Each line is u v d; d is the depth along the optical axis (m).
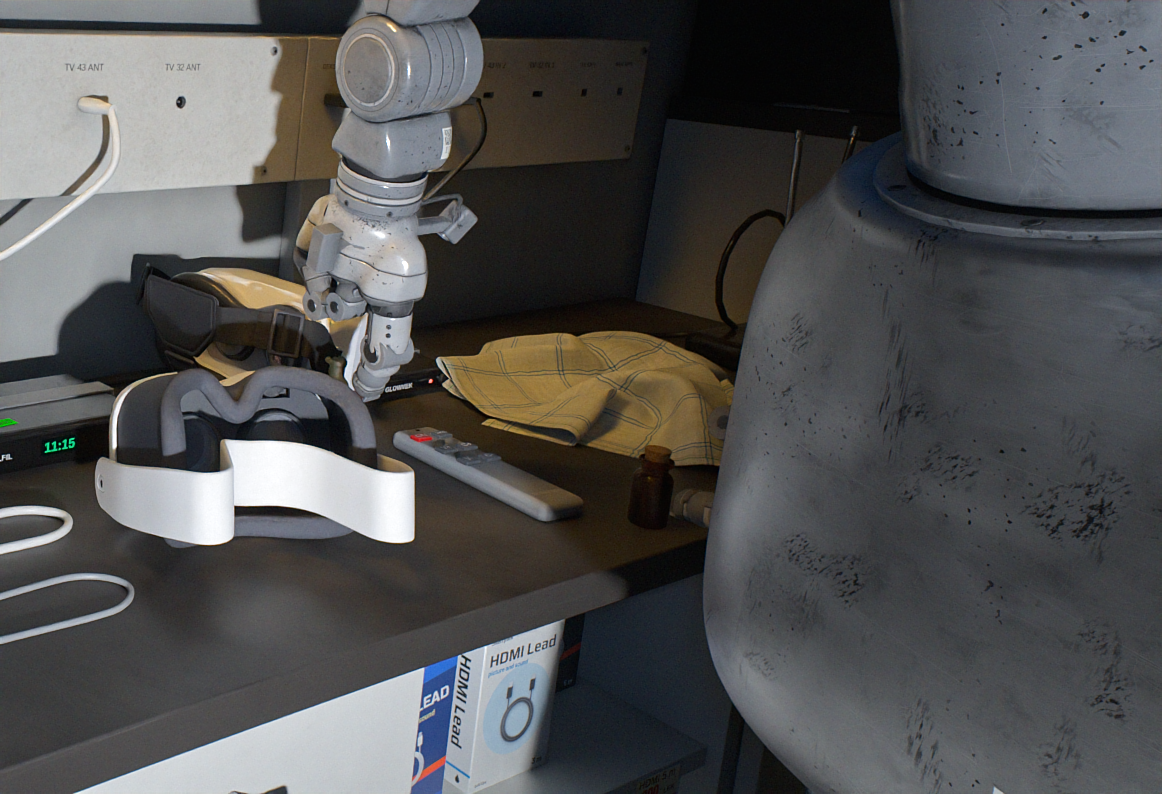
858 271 0.484
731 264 1.543
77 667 0.701
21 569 0.810
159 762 0.697
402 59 0.804
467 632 0.789
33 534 0.861
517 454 1.057
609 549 0.888
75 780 0.637
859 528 0.499
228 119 1.119
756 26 1.513
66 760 0.631
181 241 1.222
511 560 0.861
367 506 0.789
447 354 1.334
